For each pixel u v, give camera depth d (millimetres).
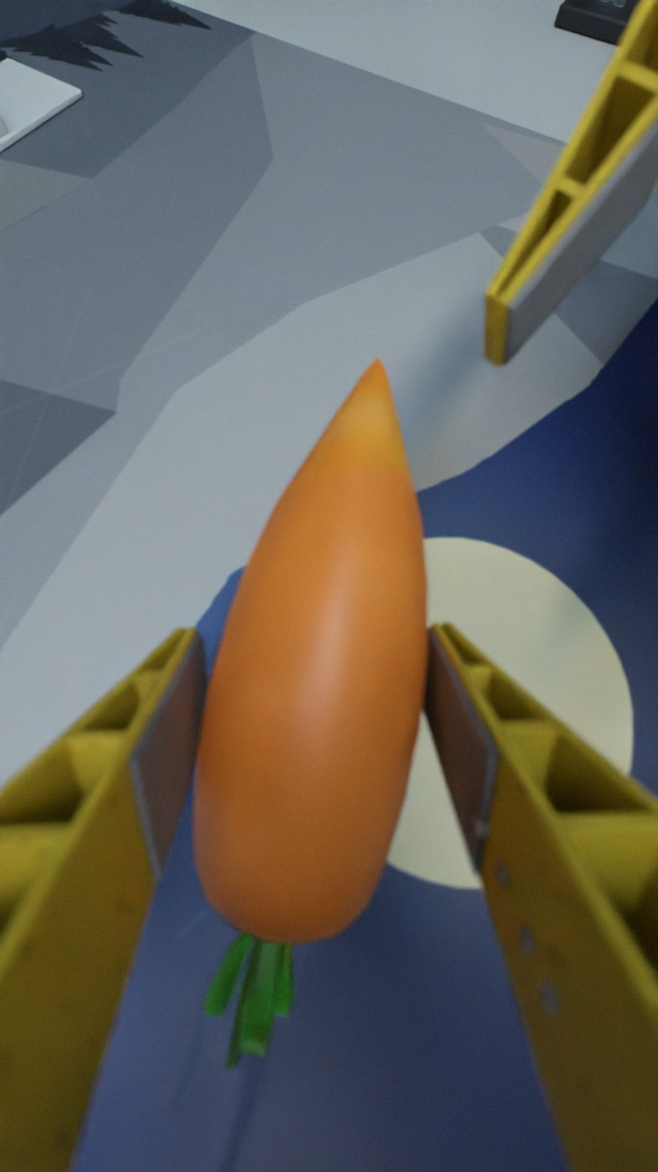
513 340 82
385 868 154
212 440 215
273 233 264
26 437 215
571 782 61
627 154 66
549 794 65
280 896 73
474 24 350
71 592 189
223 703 80
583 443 214
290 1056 138
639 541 196
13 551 195
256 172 284
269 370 229
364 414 91
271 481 207
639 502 203
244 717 76
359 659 75
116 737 62
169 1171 129
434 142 294
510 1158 130
